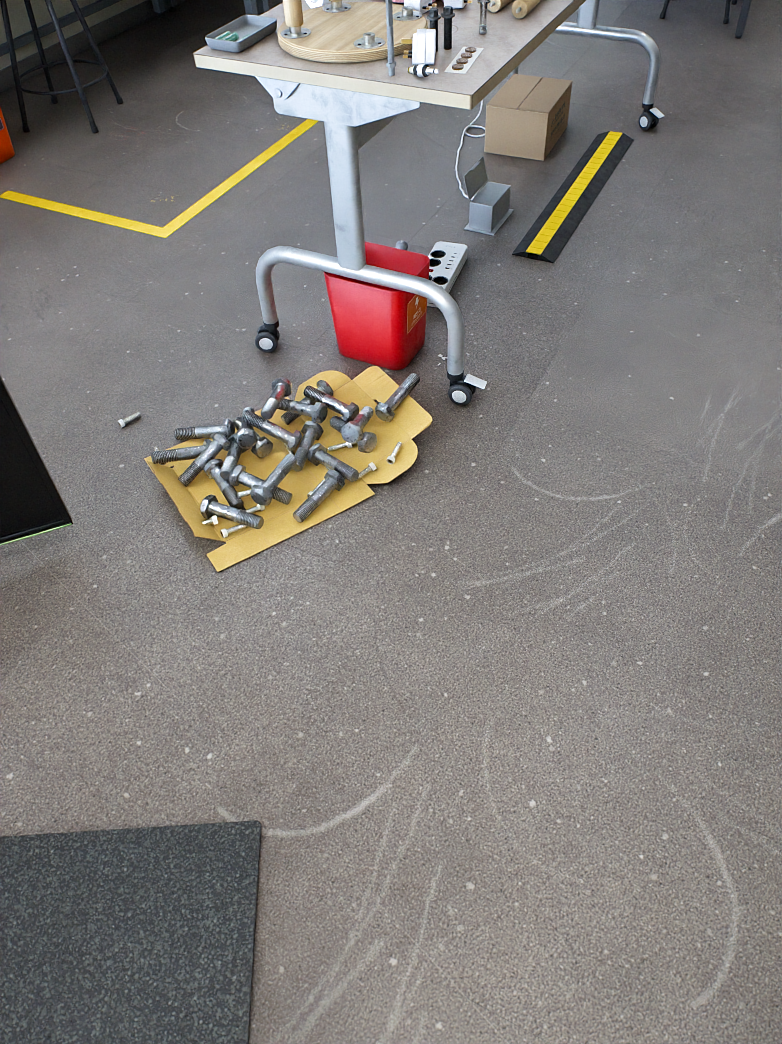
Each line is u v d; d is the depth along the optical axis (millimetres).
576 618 1528
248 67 1556
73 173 2896
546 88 2831
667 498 1724
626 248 2404
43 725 1422
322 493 1728
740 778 1307
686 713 1387
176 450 1800
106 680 1478
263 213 2640
